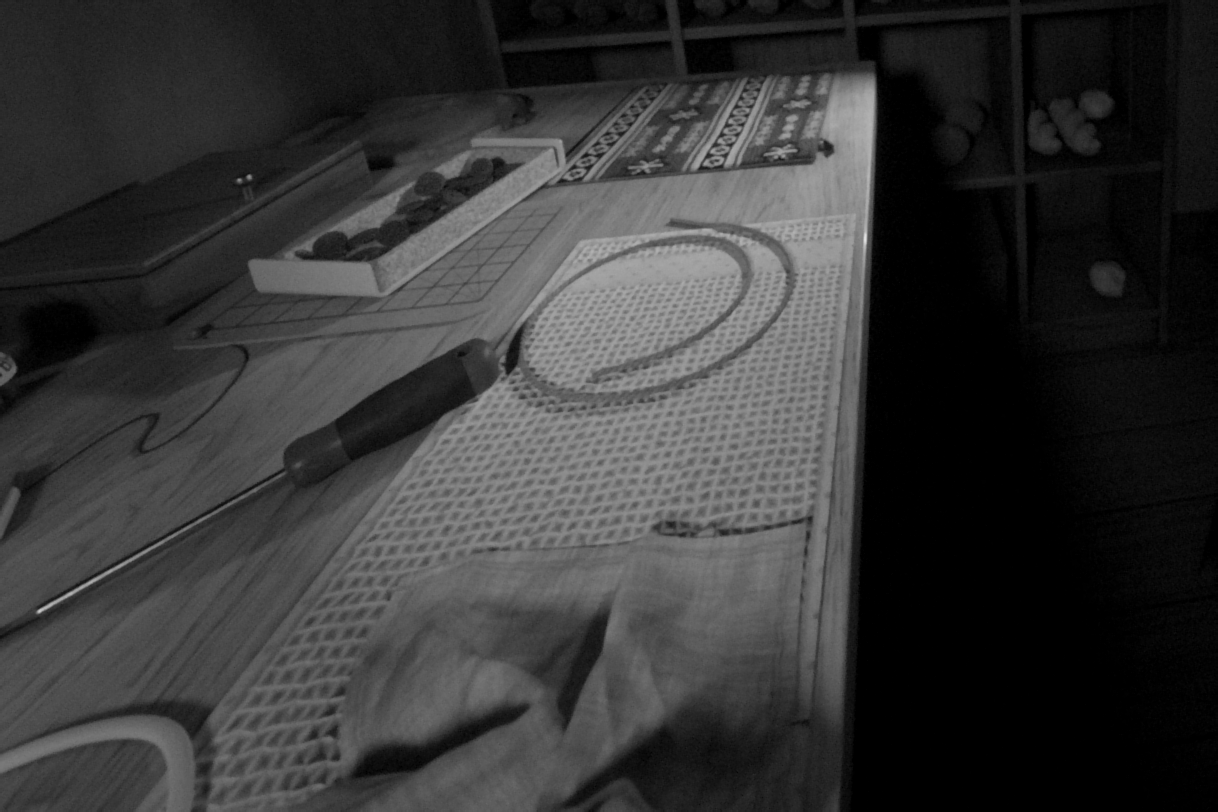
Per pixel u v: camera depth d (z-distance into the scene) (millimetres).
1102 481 1208
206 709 278
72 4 633
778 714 265
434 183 664
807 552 327
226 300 539
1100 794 815
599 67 1557
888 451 1174
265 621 310
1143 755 847
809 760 255
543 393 431
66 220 570
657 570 310
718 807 240
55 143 613
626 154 767
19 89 590
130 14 681
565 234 617
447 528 346
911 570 1074
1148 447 1271
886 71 1640
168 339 500
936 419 1352
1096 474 1222
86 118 638
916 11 1278
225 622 310
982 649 965
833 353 455
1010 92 1358
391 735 258
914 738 873
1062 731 873
